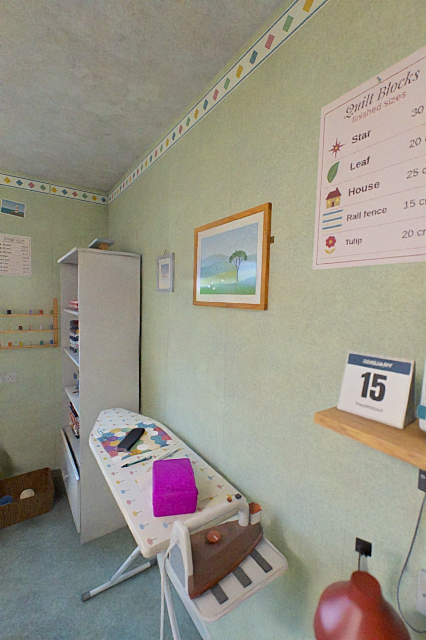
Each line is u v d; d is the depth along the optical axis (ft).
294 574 2.906
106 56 3.576
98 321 5.728
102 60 3.639
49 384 7.832
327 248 2.506
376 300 2.189
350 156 2.318
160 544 2.574
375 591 1.235
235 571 2.376
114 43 3.388
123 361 6.072
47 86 4.123
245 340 3.450
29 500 6.452
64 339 7.742
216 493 3.228
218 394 3.938
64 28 3.215
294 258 2.821
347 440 2.407
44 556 5.622
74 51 3.516
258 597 3.358
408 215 1.987
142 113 4.670
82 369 5.637
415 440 1.511
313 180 2.624
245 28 3.154
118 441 4.315
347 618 1.227
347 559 2.430
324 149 2.509
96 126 5.067
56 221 7.609
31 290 7.427
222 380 3.854
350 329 2.364
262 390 3.229
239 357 3.550
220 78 3.744
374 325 2.205
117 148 5.803
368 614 1.207
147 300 5.978
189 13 3.005
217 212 3.866
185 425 4.735
